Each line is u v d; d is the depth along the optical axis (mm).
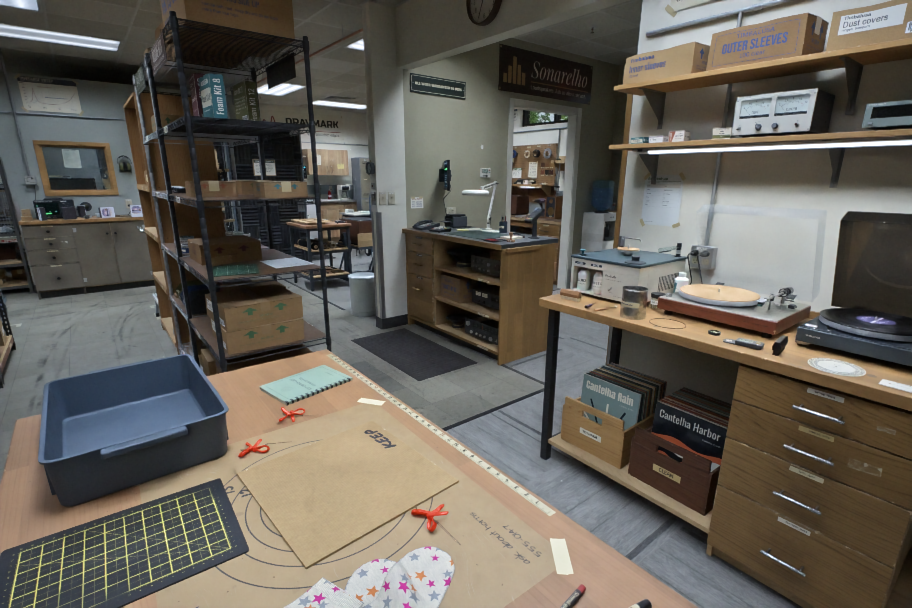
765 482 1559
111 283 5810
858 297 1804
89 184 7670
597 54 5282
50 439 868
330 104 9056
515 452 2476
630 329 1841
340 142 10163
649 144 2086
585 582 657
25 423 1067
